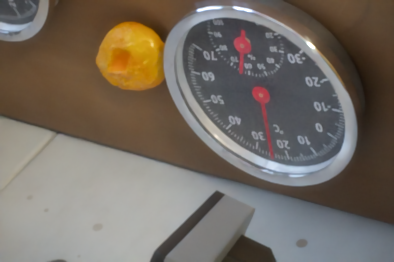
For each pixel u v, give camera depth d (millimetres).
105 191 386
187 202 371
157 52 329
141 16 335
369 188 325
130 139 389
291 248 339
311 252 336
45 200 389
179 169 388
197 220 126
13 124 439
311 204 355
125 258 353
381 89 292
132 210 374
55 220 378
